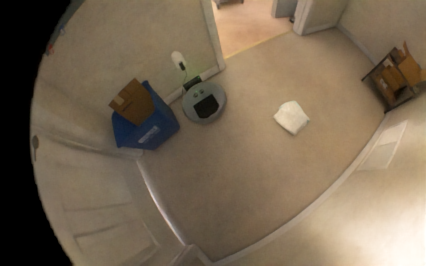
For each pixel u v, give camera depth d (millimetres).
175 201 838
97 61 315
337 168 930
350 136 996
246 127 990
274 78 1099
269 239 740
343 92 1098
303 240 554
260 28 1272
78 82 265
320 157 949
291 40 1236
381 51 1041
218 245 768
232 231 804
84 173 310
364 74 1184
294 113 955
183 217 811
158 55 615
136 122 805
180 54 718
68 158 213
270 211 850
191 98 941
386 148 671
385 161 585
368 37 1084
